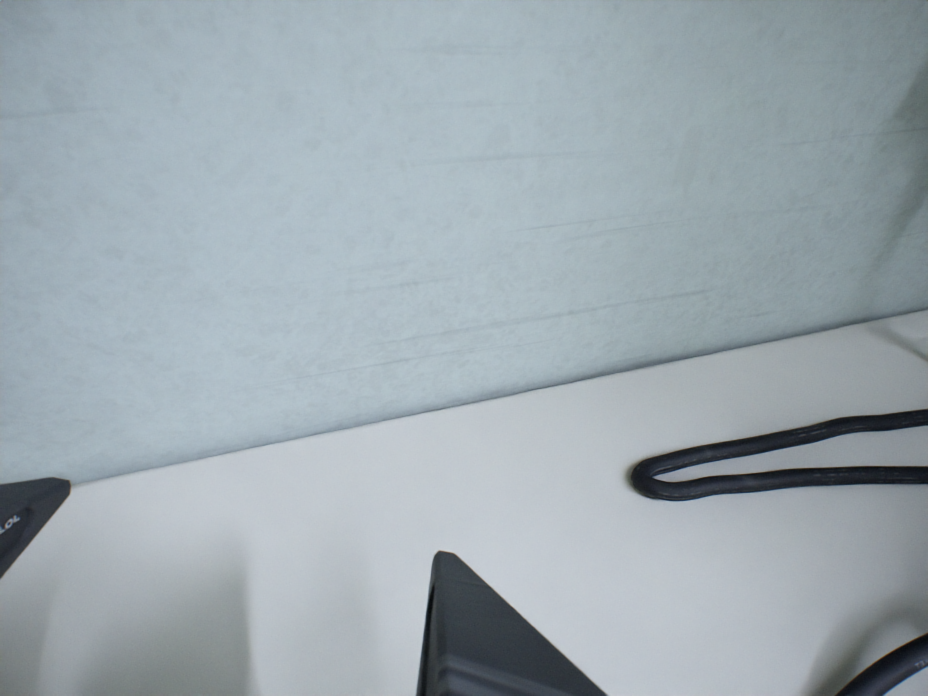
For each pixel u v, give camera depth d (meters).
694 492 0.218
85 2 0.127
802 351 0.288
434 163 0.178
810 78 0.199
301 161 0.165
